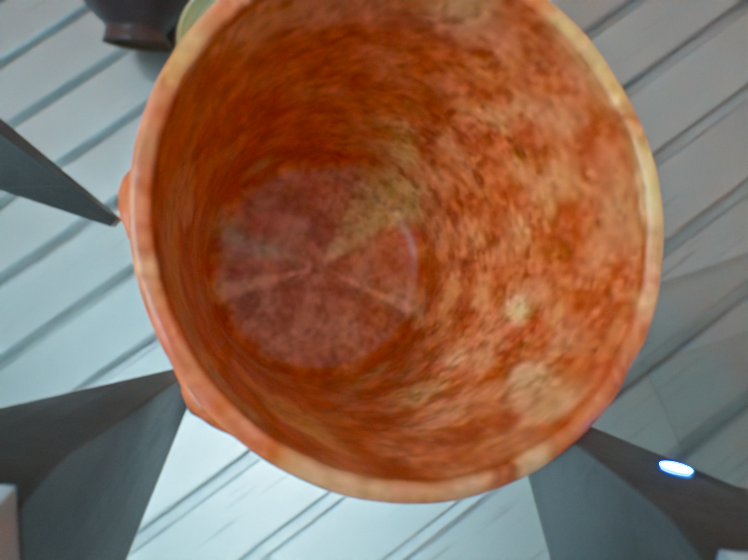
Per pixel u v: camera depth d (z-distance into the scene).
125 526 0.084
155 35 0.424
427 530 0.383
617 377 0.086
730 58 0.428
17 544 0.054
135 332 0.413
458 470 0.081
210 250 0.149
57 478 0.060
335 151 0.154
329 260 0.161
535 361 0.103
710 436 0.375
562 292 0.107
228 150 0.117
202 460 0.390
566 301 0.105
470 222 0.139
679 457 0.378
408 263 0.167
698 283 0.394
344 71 0.112
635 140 0.090
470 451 0.087
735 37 0.431
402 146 0.141
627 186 0.093
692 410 0.377
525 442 0.084
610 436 0.097
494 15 0.091
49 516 0.060
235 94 0.096
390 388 0.132
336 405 0.121
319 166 0.161
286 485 0.383
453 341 0.135
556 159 0.106
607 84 0.090
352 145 0.149
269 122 0.122
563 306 0.105
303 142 0.145
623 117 0.090
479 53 0.101
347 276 0.162
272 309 0.155
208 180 0.115
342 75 0.113
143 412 0.086
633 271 0.092
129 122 0.461
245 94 0.100
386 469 0.080
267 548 0.387
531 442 0.083
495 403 0.100
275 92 0.109
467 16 0.093
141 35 0.416
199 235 0.125
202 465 0.389
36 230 0.435
